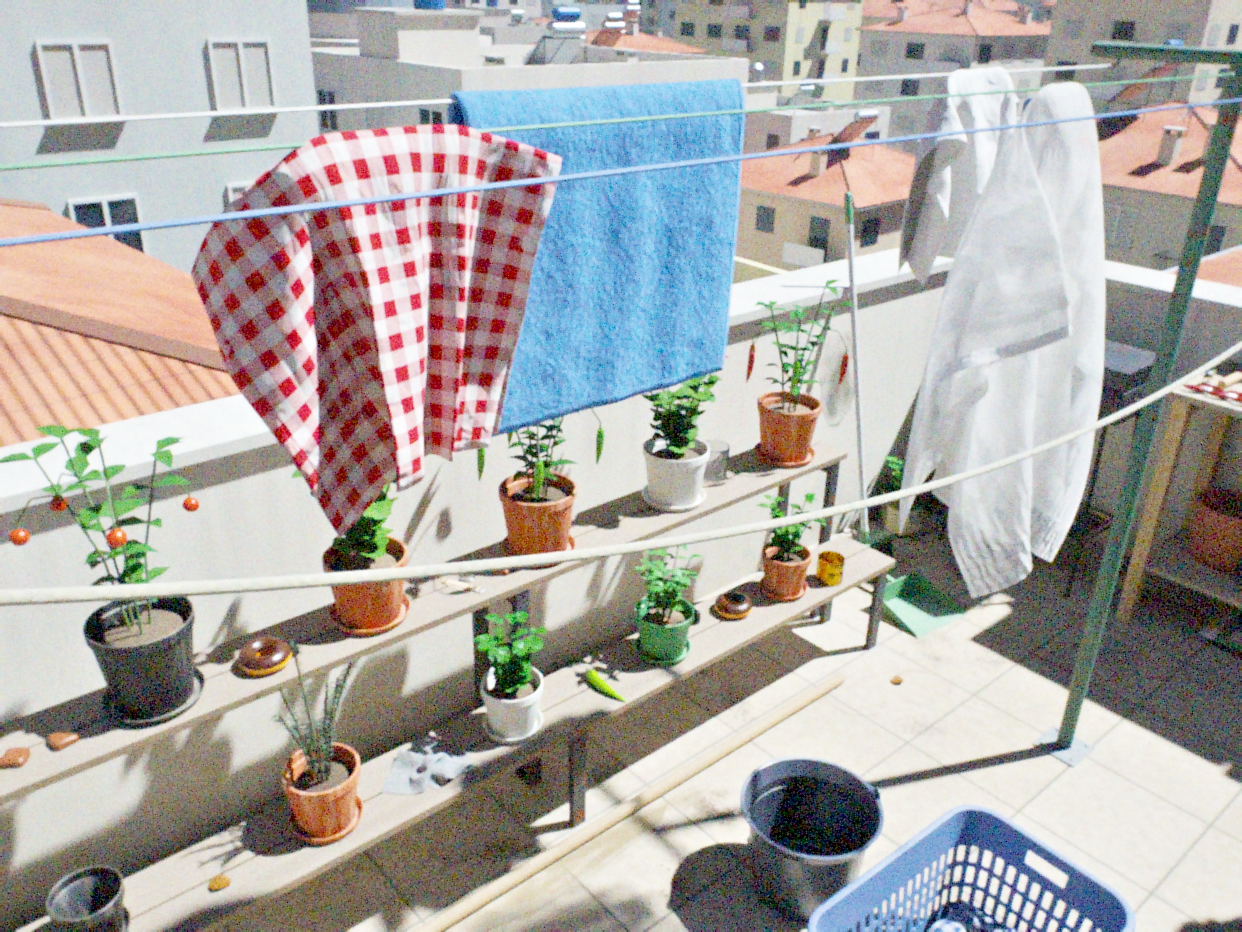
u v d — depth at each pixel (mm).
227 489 2160
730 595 2809
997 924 2195
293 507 2279
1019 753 2745
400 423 926
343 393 943
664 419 2648
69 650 2052
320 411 914
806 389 3406
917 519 3807
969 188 1922
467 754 2250
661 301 1522
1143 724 2867
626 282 1453
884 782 2632
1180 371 3440
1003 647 3193
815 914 1917
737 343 3093
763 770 2343
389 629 2186
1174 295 2237
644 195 1419
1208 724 2874
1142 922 2249
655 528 2638
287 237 857
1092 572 3626
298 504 2284
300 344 874
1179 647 3215
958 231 1959
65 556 1984
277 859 1972
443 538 2593
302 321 872
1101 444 3267
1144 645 3221
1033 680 3041
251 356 878
